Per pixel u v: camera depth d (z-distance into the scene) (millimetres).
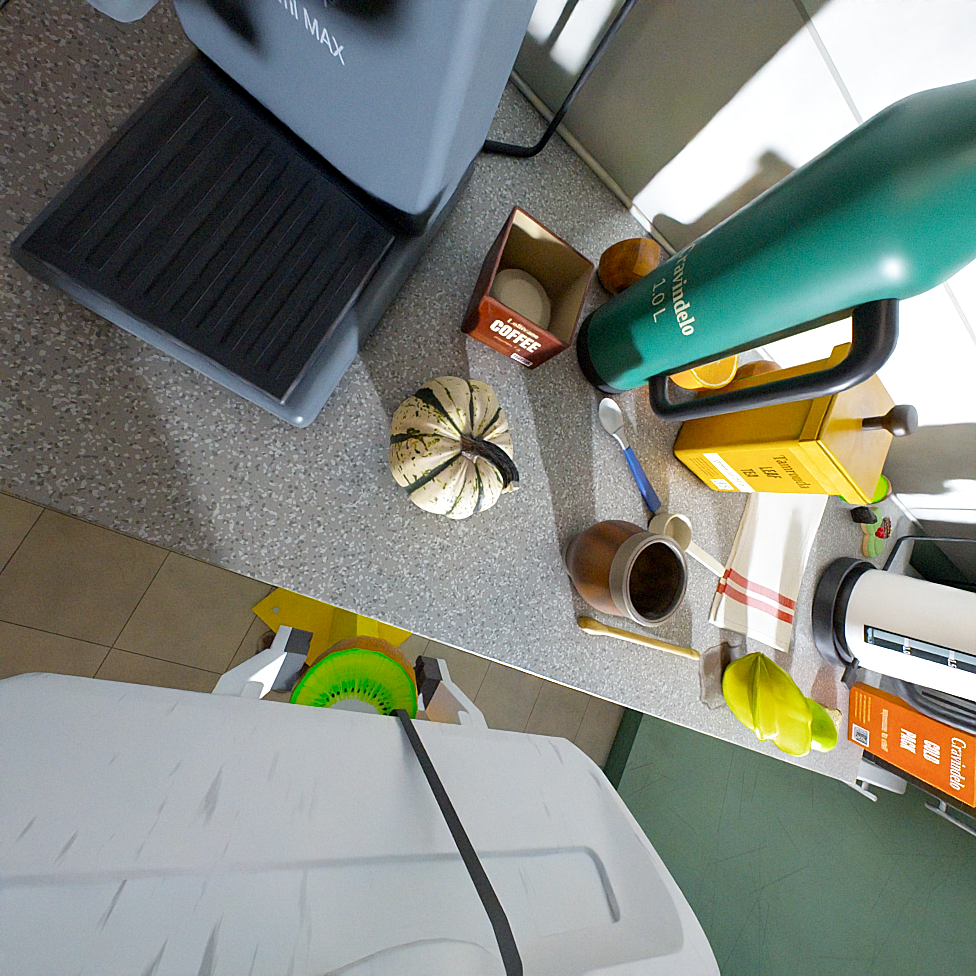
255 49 168
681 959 75
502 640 307
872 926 808
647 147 302
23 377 190
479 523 296
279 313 199
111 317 181
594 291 338
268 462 235
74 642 856
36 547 827
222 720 84
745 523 430
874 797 787
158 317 178
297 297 202
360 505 258
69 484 198
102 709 74
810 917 887
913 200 135
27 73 188
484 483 223
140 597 903
